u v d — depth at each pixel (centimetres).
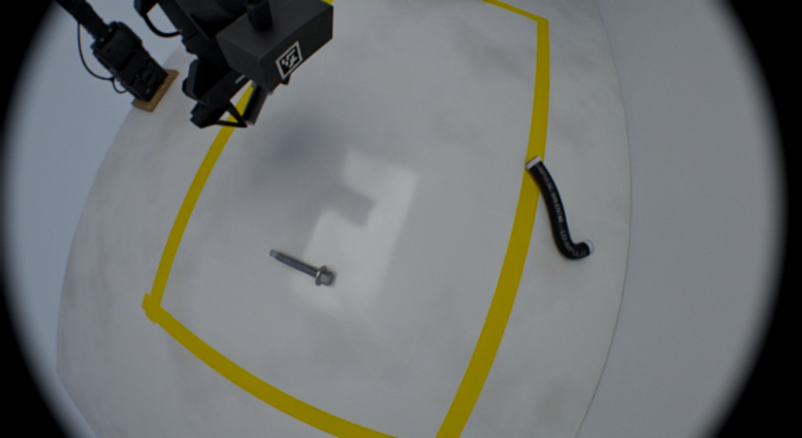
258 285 31.0
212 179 35.3
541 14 47.6
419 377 27.8
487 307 30.2
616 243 32.0
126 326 28.0
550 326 29.1
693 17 16.3
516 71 40.9
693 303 16.0
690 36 18.3
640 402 17.0
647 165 30.9
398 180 34.9
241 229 33.1
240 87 18.9
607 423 19.9
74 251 31.3
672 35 22.8
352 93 39.1
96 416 20.6
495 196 34.2
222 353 28.1
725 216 13.9
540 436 24.3
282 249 32.3
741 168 11.7
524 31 44.9
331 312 30.2
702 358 11.6
